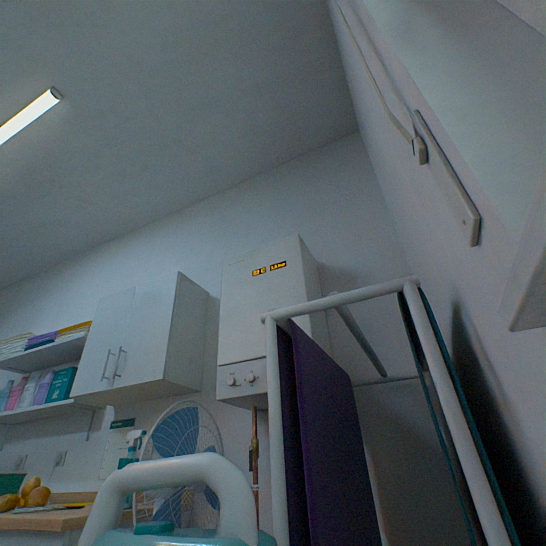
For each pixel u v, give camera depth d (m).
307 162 2.170
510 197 0.285
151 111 1.938
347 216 1.769
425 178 0.538
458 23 0.441
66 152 2.157
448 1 0.478
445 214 0.477
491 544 0.380
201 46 1.657
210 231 2.297
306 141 2.147
